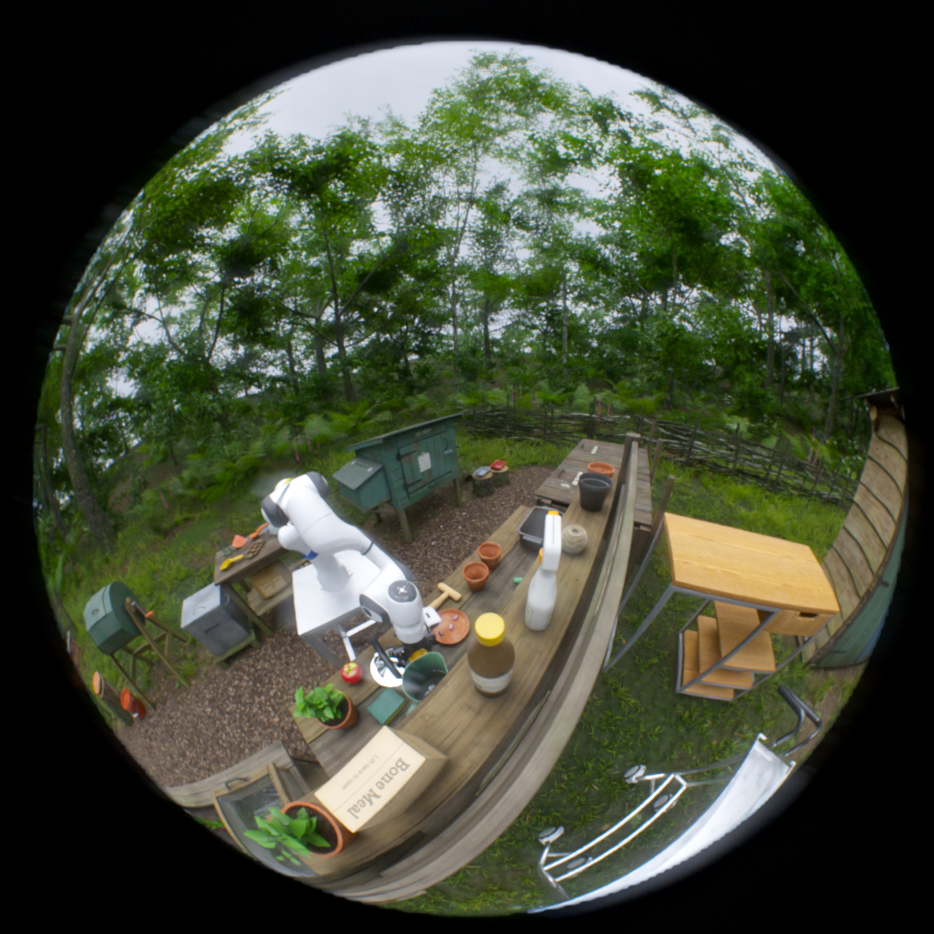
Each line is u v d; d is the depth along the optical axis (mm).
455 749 199
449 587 866
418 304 8541
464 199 9340
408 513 2970
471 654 228
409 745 132
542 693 488
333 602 847
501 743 373
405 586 503
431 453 2356
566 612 400
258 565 1216
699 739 415
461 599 837
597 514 683
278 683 956
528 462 4143
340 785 80
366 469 2048
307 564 1694
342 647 1320
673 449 3309
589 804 354
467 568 892
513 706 255
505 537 1159
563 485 1684
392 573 581
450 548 2309
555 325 17096
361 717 427
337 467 4801
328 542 491
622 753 564
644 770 412
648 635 1178
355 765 103
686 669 820
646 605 1400
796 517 1377
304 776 298
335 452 5780
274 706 796
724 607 790
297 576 973
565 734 120
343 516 2989
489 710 253
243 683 853
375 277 9251
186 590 1453
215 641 898
